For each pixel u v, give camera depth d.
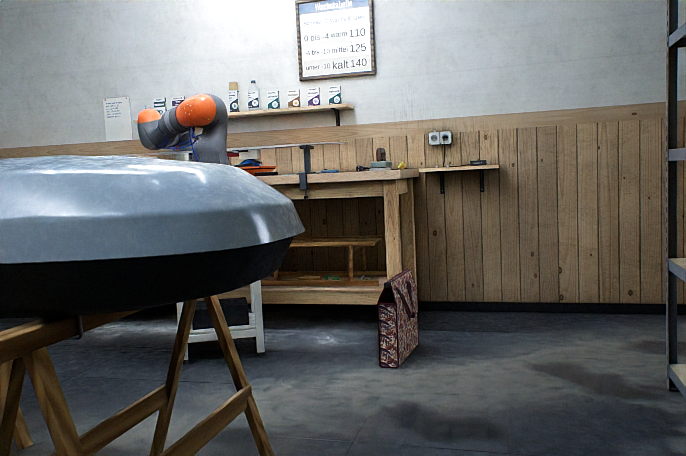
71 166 1.335
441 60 3.881
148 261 1.251
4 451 1.323
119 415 1.777
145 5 4.383
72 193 1.266
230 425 2.333
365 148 4.064
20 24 4.670
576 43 3.667
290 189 3.611
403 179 3.775
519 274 3.882
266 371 2.955
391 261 3.469
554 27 3.690
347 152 4.099
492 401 2.445
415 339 3.202
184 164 1.432
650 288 3.691
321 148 4.144
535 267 3.852
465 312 3.955
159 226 1.244
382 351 2.923
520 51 3.753
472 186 3.905
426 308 4.052
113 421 1.750
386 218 3.453
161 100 4.321
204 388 2.760
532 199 3.817
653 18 3.550
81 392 2.795
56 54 4.614
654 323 3.488
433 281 4.031
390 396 2.549
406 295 3.053
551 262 3.824
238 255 1.344
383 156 3.573
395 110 3.987
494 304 3.933
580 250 3.773
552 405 2.379
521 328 3.508
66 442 1.258
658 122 3.594
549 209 3.797
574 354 2.993
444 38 3.863
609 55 3.627
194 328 3.197
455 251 3.974
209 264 1.302
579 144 3.716
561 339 3.255
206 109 3.130
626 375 2.673
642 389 2.504
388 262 3.475
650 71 3.579
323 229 4.196
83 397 2.728
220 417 1.771
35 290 1.265
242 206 1.353
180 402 2.602
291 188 3.609
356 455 2.036
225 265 1.330
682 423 2.173
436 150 3.943
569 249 3.789
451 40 3.853
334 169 4.134
